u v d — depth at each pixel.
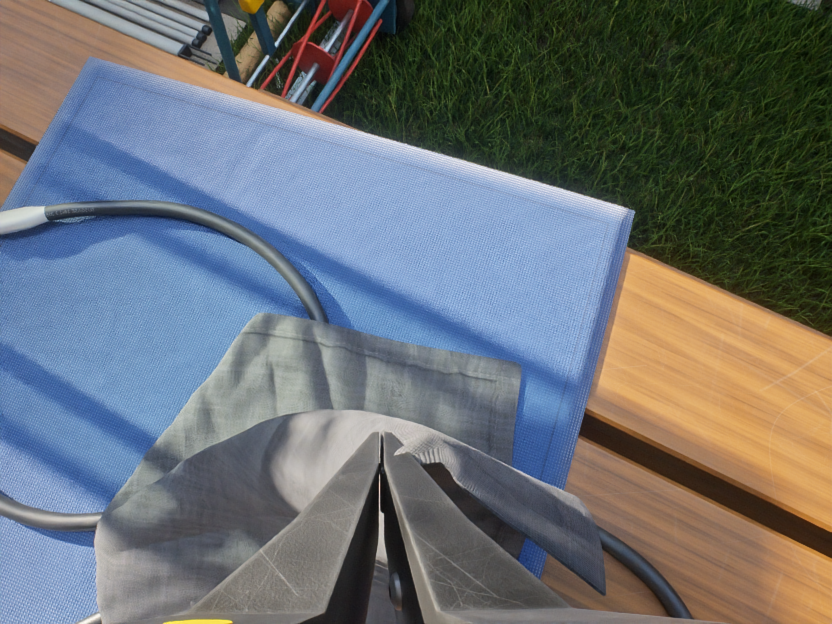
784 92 1.154
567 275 0.281
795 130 1.129
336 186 0.299
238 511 0.218
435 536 0.083
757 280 1.026
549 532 0.113
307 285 0.278
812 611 0.237
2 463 0.265
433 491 0.096
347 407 0.251
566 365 0.269
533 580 0.073
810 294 1.034
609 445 0.332
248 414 0.249
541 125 1.150
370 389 0.260
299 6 1.198
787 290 1.019
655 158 1.082
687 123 1.141
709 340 0.271
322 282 0.285
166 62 0.327
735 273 1.050
